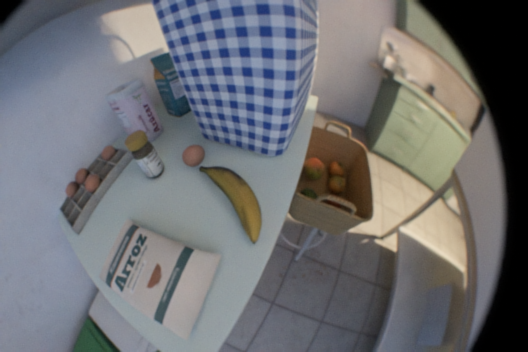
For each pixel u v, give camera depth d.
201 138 0.380
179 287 0.197
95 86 0.317
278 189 0.275
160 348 0.176
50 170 0.304
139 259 0.218
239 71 0.175
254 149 0.305
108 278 0.209
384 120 0.841
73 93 0.267
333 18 0.542
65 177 0.361
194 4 0.092
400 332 0.329
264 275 0.887
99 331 0.452
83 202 0.336
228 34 0.128
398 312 0.396
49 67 0.150
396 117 0.696
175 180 0.324
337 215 0.383
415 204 0.820
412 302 0.378
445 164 0.468
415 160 0.784
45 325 0.304
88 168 0.395
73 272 0.459
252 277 0.214
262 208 0.262
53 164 0.308
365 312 0.620
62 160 0.332
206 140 0.373
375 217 0.891
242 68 0.169
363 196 0.407
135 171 0.366
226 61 0.168
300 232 0.970
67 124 0.301
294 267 0.875
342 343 0.572
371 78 0.847
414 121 0.567
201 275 0.212
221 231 0.255
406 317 0.355
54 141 0.284
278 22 0.091
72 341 0.435
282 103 0.193
